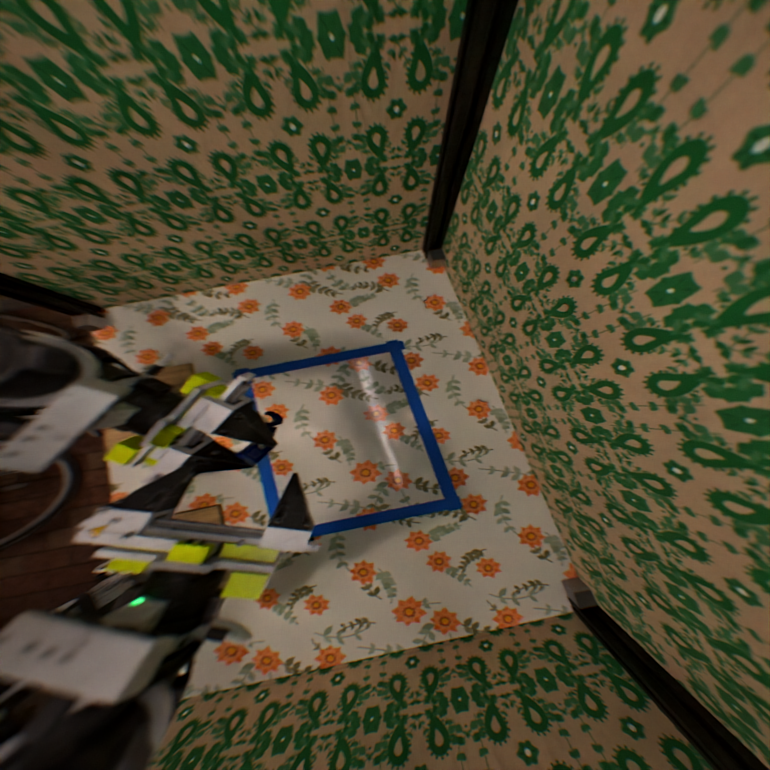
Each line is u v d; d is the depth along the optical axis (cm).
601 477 35.1
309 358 60.5
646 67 17.4
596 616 45.9
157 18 22.9
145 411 22.2
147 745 12.5
